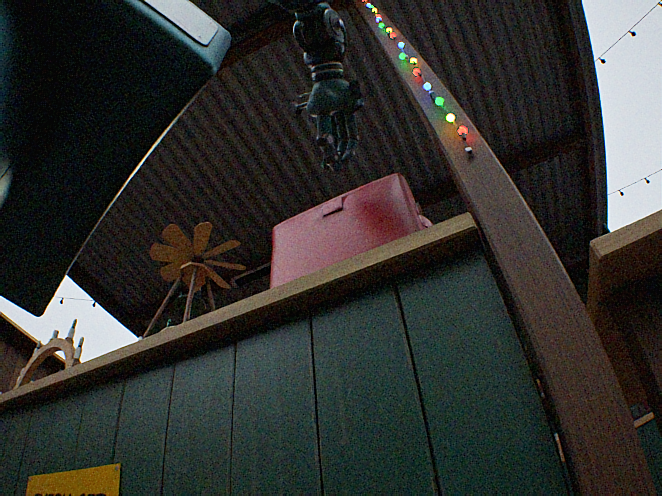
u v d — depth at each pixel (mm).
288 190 2272
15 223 261
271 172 2174
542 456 301
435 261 483
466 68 1827
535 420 324
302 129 2033
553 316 349
